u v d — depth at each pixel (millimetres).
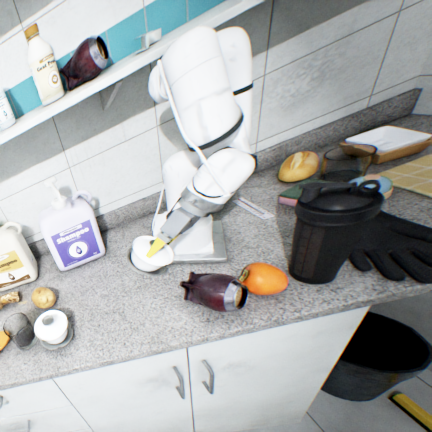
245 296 518
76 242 817
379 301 455
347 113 743
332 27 626
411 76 687
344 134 757
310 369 647
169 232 511
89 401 771
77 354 630
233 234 688
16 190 895
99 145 800
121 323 639
